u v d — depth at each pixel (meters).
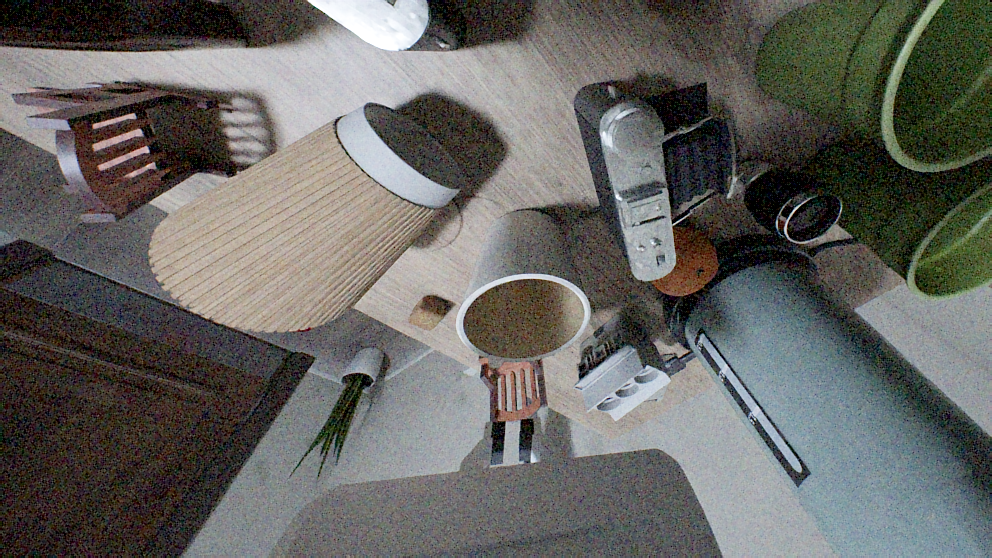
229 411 1.122
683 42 0.209
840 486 0.172
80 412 0.887
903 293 0.540
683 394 0.435
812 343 0.216
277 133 0.193
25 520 0.745
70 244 1.019
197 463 0.996
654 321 0.346
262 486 1.075
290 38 0.172
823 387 0.197
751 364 0.232
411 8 0.108
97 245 1.035
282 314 0.143
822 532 0.184
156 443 0.958
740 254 0.285
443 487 0.149
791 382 0.209
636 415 0.440
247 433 1.114
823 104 0.173
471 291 0.171
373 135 0.139
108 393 0.943
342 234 0.140
